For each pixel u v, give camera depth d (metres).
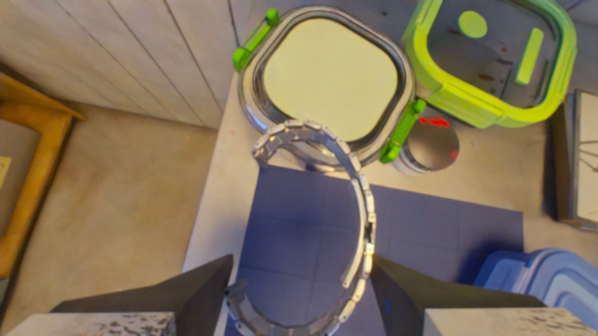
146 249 1.070
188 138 1.182
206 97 0.861
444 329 0.064
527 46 0.259
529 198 0.298
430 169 0.249
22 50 0.761
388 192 0.284
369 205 0.119
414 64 0.252
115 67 0.763
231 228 0.262
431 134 0.255
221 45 0.569
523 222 0.292
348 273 0.116
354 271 0.116
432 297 0.078
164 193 1.122
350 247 0.268
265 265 0.257
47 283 1.013
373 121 0.192
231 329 0.243
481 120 0.256
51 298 1.003
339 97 0.194
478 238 0.282
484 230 0.285
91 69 0.805
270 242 0.262
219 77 0.712
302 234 0.267
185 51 0.617
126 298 0.080
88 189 1.098
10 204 0.949
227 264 0.121
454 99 0.248
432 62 0.246
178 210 1.113
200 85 0.781
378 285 0.111
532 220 0.293
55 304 1.000
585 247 0.292
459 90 0.241
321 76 0.196
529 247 0.286
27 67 0.878
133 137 1.161
